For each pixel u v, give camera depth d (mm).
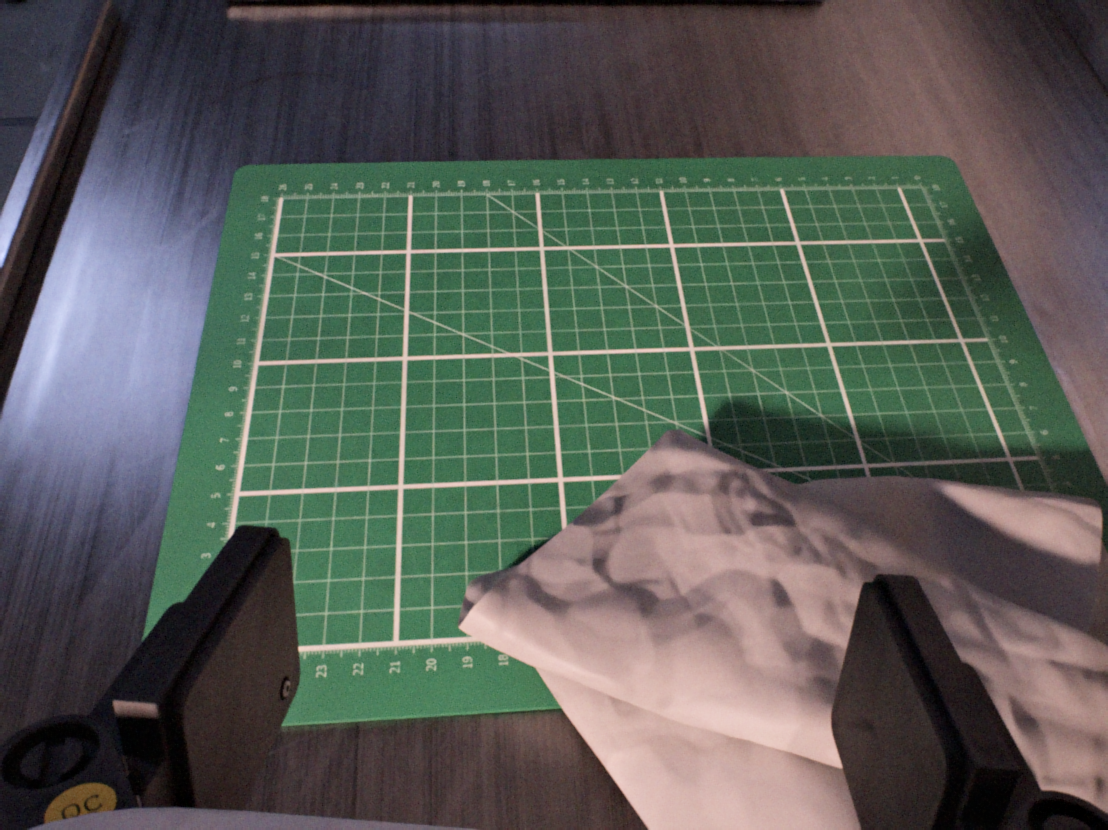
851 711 134
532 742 237
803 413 298
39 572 257
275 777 229
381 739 236
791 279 332
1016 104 406
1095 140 394
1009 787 98
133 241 331
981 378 310
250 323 308
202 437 281
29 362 298
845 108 397
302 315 311
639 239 340
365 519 268
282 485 273
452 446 284
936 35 434
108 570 258
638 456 285
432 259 329
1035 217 363
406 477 277
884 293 331
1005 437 297
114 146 360
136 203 342
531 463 282
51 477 274
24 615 249
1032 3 455
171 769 103
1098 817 95
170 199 344
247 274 320
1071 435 299
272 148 363
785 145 381
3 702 236
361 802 227
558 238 338
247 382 294
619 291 325
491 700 240
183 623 110
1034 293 339
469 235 337
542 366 304
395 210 342
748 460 287
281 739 234
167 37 402
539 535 268
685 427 293
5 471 275
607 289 325
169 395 293
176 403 292
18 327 306
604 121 383
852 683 134
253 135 367
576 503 275
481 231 338
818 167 369
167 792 102
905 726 112
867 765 125
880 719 121
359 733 236
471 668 244
